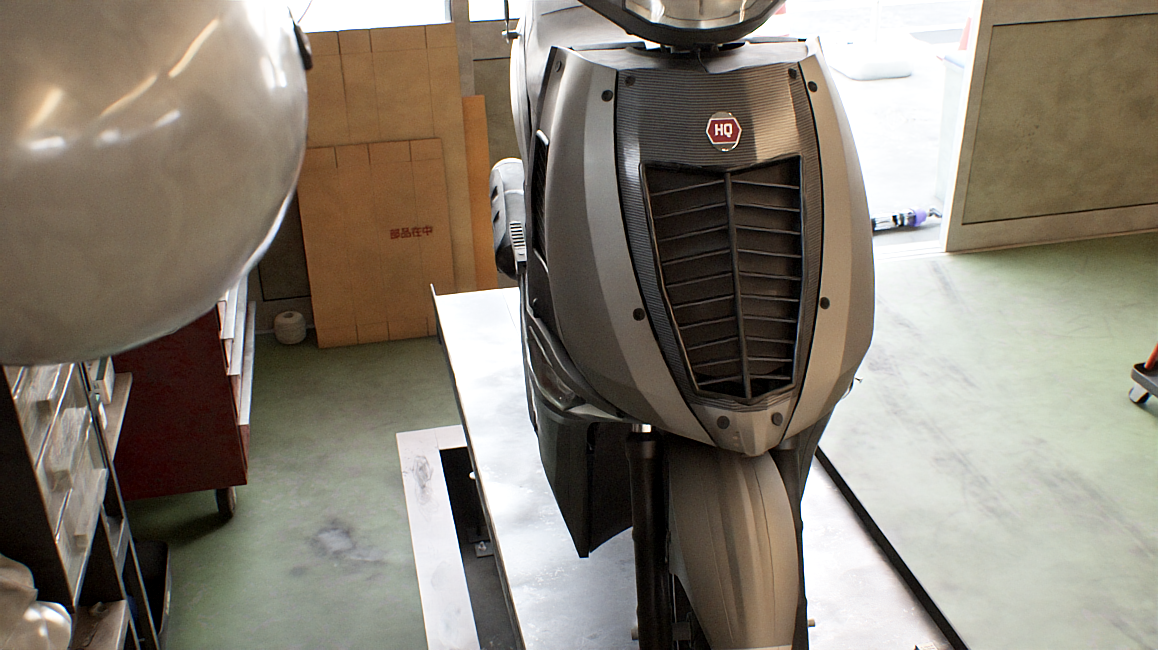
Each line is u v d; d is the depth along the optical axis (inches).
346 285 137.32
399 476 115.33
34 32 18.04
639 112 50.35
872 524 77.11
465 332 103.84
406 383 131.53
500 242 94.00
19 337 20.06
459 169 136.41
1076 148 158.13
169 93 19.24
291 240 138.94
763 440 47.40
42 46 18.06
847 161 52.05
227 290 23.01
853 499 79.72
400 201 135.57
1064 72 152.12
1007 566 101.81
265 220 22.30
